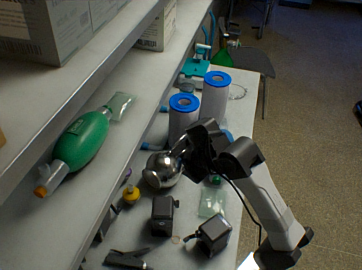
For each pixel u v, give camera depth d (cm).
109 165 73.9
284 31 445.9
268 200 60.3
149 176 113.5
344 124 294.1
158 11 73.1
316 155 261.6
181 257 98.8
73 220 62.7
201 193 117.7
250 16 481.8
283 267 63.0
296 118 297.7
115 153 76.9
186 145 77.4
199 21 139.1
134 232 104.6
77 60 51.3
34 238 59.3
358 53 406.6
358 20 494.3
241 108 158.3
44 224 61.7
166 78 103.2
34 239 59.2
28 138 37.3
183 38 125.8
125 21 63.7
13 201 65.3
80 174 71.5
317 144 271.7
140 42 115.8
